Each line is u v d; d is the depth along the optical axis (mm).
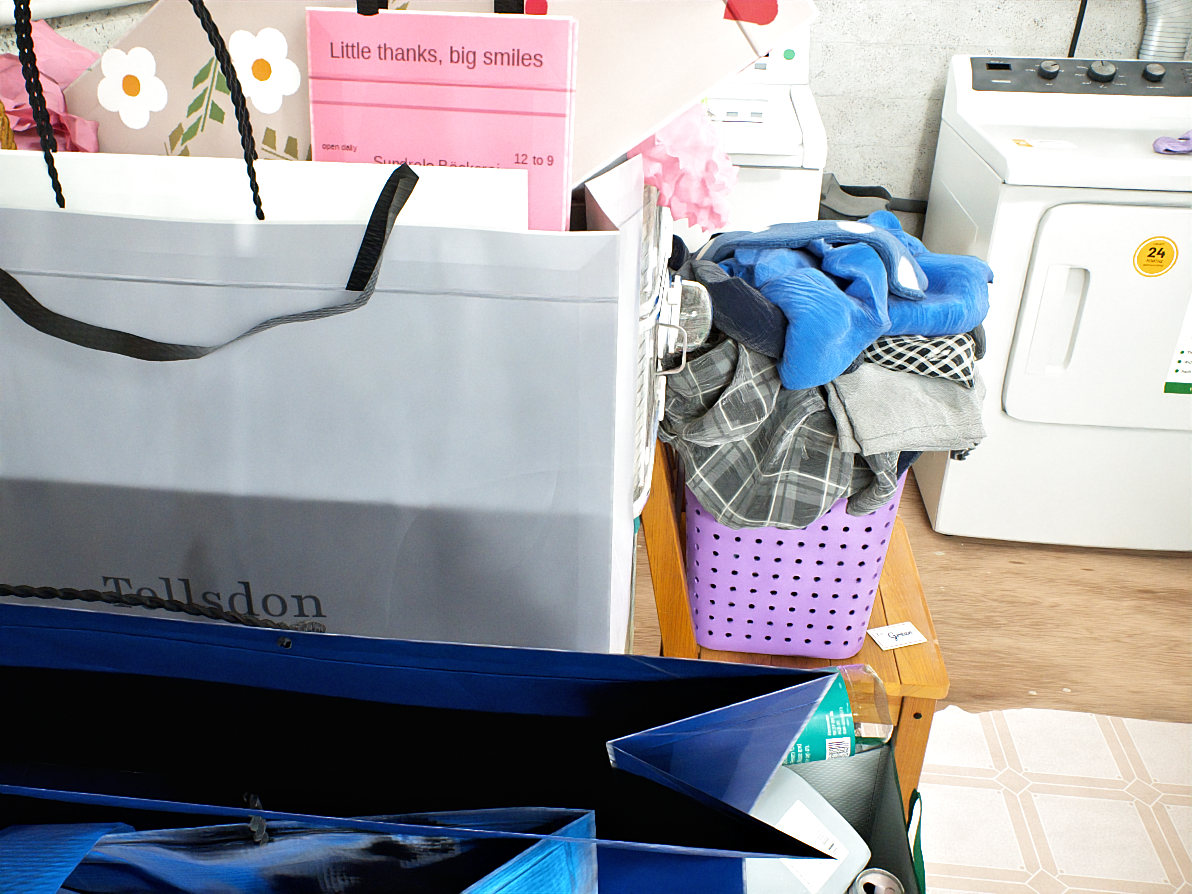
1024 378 2278
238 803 577
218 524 544
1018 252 2171
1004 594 2337
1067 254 2143
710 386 1152
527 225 493
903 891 1195
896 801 1300
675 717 331
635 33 502
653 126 517
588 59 510
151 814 534
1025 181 2085
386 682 317
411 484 524
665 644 1405
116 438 529
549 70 499
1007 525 2467
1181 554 2489
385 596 559
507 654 273
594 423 501
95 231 483
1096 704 2022
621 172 572
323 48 518
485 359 491
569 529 528
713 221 610
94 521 550
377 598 560
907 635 1477
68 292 498
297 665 312
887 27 2734
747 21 490
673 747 291
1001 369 2295
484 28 499
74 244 487
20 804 539
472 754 427
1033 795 1812
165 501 541
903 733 1433
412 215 493
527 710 336
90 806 539
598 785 468
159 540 551
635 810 398
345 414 510
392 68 513
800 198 2159
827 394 1207
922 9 2705
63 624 300
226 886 296
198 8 462
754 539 1333
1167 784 1839
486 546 537
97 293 496
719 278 1137
